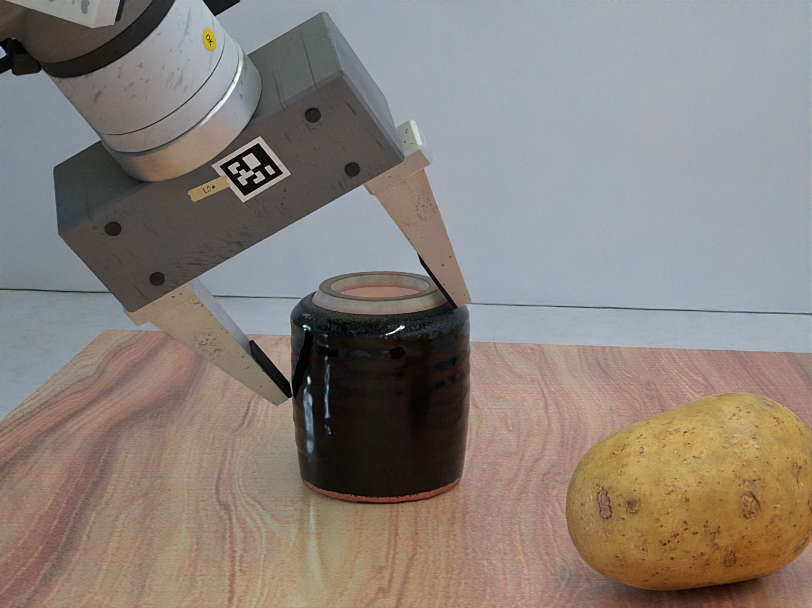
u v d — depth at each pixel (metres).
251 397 0.978
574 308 1.155
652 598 0.724
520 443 0.904
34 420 0.943
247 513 0.815
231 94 0.713
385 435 0.813
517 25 1.121
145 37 0.683
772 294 1.138
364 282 0.858
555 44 1.120
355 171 0.743
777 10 1.097
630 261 1.146
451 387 0.823
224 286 1.188
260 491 0.842
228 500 0.831
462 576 0.747
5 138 1.185
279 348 1.068
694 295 1.145
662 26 1.109
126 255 0.750
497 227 1.153
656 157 1.128
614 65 1.118
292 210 0.751
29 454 0.893
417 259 1.165
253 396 0.980
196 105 0.705
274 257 1.178
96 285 1.200
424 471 0.824
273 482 0.853
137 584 0.741
